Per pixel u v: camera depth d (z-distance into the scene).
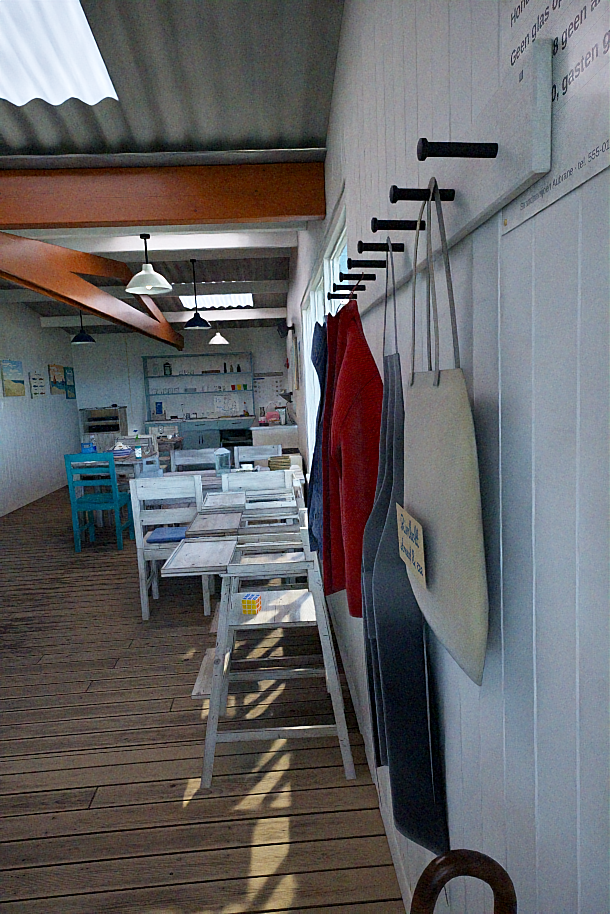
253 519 3.028
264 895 1.706
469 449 0.721
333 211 2.491
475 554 0.725
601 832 0.579
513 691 0.777
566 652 0.626
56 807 2.113
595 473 0.549
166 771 2.273
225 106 2.354
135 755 2.382
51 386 9.113
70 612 3.974
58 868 1.845
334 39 2.051
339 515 1.528
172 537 3.809
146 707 2.736
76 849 1.915
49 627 3.736
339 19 1.966
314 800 2.075
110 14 1.920
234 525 2.793
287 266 7.364
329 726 2.176
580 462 0.575
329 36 2.051
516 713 0.772
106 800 2.133
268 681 2.915
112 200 2.671
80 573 4.824
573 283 0.571
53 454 9.115
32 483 8.281
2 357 7.581
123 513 7.132
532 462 0.681
